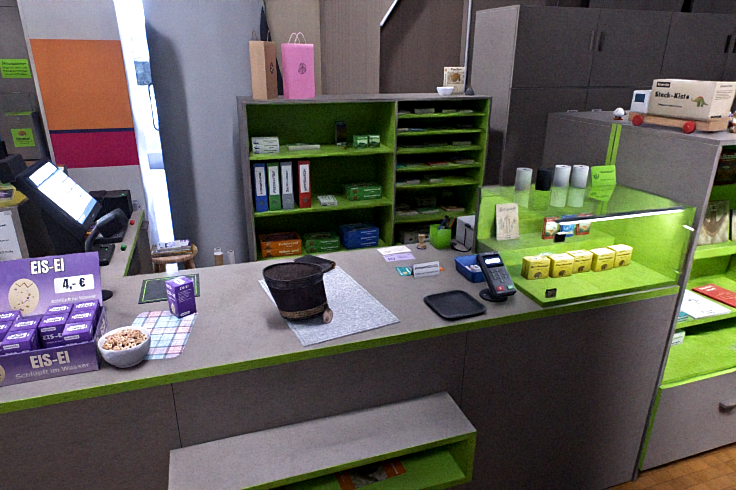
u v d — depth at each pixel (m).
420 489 1.488
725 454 2.359
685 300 2.324
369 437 1.449
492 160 3.772
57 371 1.296
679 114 1.837
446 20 3.852
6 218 1.823
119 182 3.277
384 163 3.539
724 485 2.188
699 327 2.424
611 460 2.089
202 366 1.351
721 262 2.562
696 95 1.771
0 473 1.262
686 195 1.807
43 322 1.337
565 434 1.933
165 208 6.039
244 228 3.874
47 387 1.261
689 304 2.287
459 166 3.569
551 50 3.460
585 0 4.237
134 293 1.759
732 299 2.338
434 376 1.618
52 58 2.935
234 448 1.404
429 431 1.474
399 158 3.788
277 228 3.665
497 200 2.018
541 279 1.851
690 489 2.166
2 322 1.335
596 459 2.053
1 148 8.689
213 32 3.344
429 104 3.718
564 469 2.006
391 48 3.789
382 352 1.518
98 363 1.329
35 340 1.298
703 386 2.085
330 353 1.459
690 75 3.922
